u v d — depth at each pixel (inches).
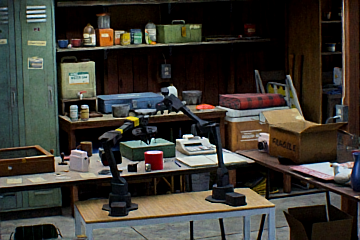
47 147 277.65
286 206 285.22
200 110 287.94
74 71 287.55
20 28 271.01
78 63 287.76
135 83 308.94
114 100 287.25
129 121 198.28
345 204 236.93
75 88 288.23
